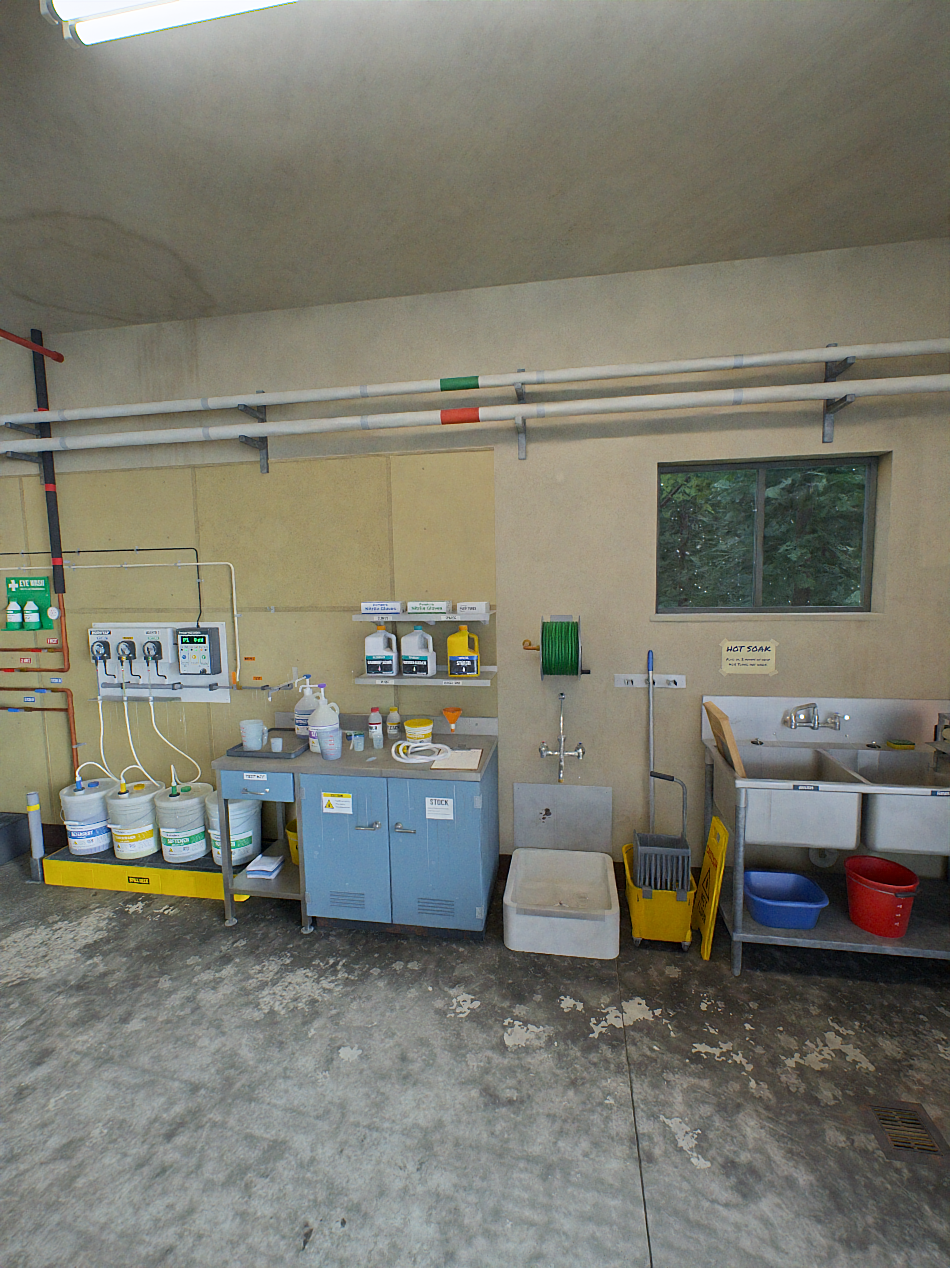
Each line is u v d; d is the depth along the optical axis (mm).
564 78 1686
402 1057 2026
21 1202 1572
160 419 3270
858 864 2532
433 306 2941
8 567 3545
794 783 2266
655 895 2505
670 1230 1476
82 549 3440
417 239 2471
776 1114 1788
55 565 3392
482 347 2919
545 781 3096
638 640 2934
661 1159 1656
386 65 1633
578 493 2911
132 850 3223
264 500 3205
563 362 2858
